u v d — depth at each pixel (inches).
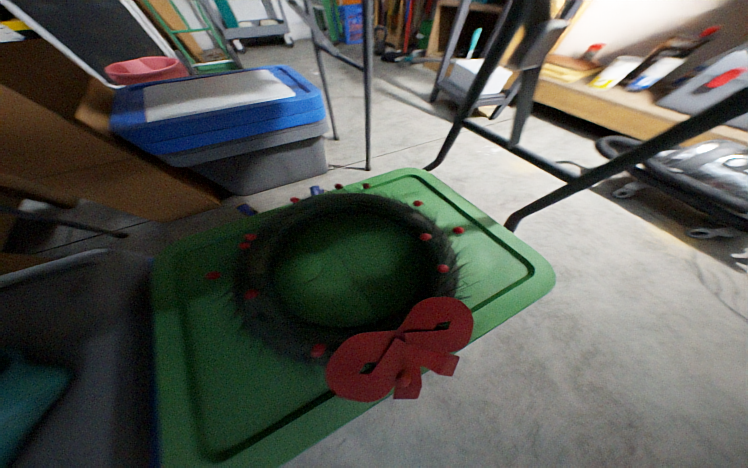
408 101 49.23
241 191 28.43
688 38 30.61
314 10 77.50
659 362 17.87
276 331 7.08
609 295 21.37
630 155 7.48
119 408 7.48
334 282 10.40
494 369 17.59
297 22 80.08
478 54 52.39
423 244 9.70
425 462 14.39
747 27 30.54
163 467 6.45
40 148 14.73
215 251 11.49
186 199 24.91
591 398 16.44
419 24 69.92
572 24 42.78
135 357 8.81
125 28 45.83
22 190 24.49
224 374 8.14
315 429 6.96
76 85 19.87
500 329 19.45
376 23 75.84
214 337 8.92
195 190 24.48
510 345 18.66
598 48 40.33
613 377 17.25
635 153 7.35
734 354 18.22
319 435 6.88
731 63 25.15
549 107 47.24
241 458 6.57
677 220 27.31
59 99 20.17
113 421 7.16
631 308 20.58
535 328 19.50
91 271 10.78
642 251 24.50
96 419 7.12
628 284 22.07
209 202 27.01
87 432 6.93
